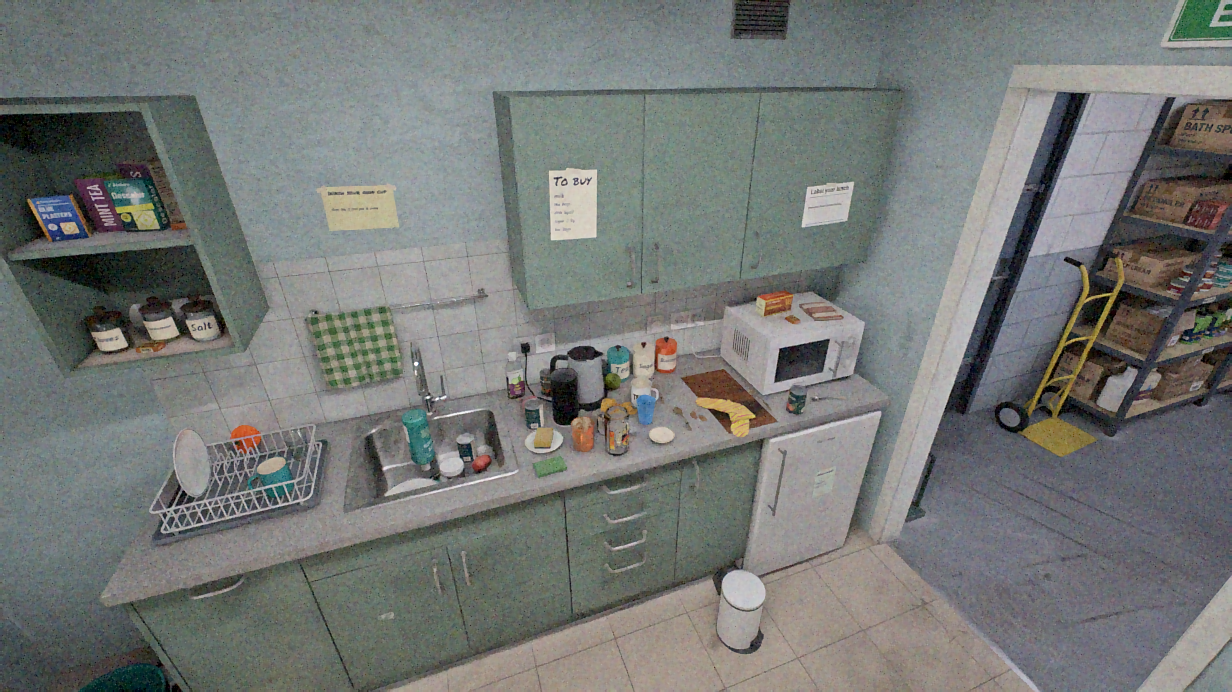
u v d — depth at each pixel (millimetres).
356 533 1513
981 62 1758
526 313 2064
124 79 1369
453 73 1623
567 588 2012
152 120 1176
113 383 1673
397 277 1829
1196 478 3020
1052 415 3511
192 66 1405
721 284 2336
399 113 1620
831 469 2209
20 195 1272
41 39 1286
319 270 1731
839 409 2062
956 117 1870
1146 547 2587
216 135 1487
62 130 1348
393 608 1744
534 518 1788
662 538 2080
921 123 2004
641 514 1911
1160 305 3273
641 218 1704
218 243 1409
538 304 1711
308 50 1475
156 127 1183
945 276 2014
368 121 1601
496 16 1597
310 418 1944
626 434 1777
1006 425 3395
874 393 2163
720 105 1628
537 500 1756
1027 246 2996
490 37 1616
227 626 1546
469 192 1795
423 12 1529
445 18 1554
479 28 1595
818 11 1945
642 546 2058
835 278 2575
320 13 1449
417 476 1962
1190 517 2759
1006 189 1789
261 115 1503
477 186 1796
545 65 1704
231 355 1752
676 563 2186
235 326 1426
